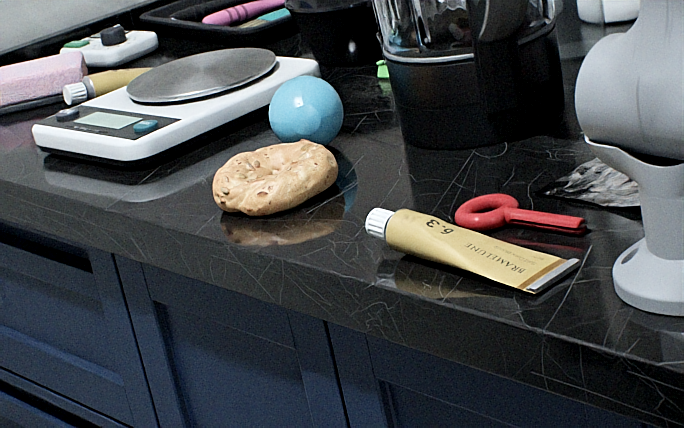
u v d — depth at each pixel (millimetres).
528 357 887
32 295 1466
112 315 1334
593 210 1019
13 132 1497
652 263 873
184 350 1271
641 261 881
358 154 1226
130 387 1360
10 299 1510
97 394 1420
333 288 1015
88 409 1451
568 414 911
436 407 1024
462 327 924
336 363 1086
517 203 1031
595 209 1020
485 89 1157
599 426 894
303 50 1570
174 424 1321
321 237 1073
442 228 983
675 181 843
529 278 927
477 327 913
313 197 1153
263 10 1736
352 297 1002
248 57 1432
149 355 1308
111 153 1306
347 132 1285
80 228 1271
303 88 1225
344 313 1017
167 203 1208
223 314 1185
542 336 870
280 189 1124
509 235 1008
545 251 972
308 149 1163
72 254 1388
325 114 1222
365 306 995
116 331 1340
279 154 1180
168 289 1238
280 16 1675
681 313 851
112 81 1531
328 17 1446
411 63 1180
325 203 1136
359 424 1093
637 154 907
